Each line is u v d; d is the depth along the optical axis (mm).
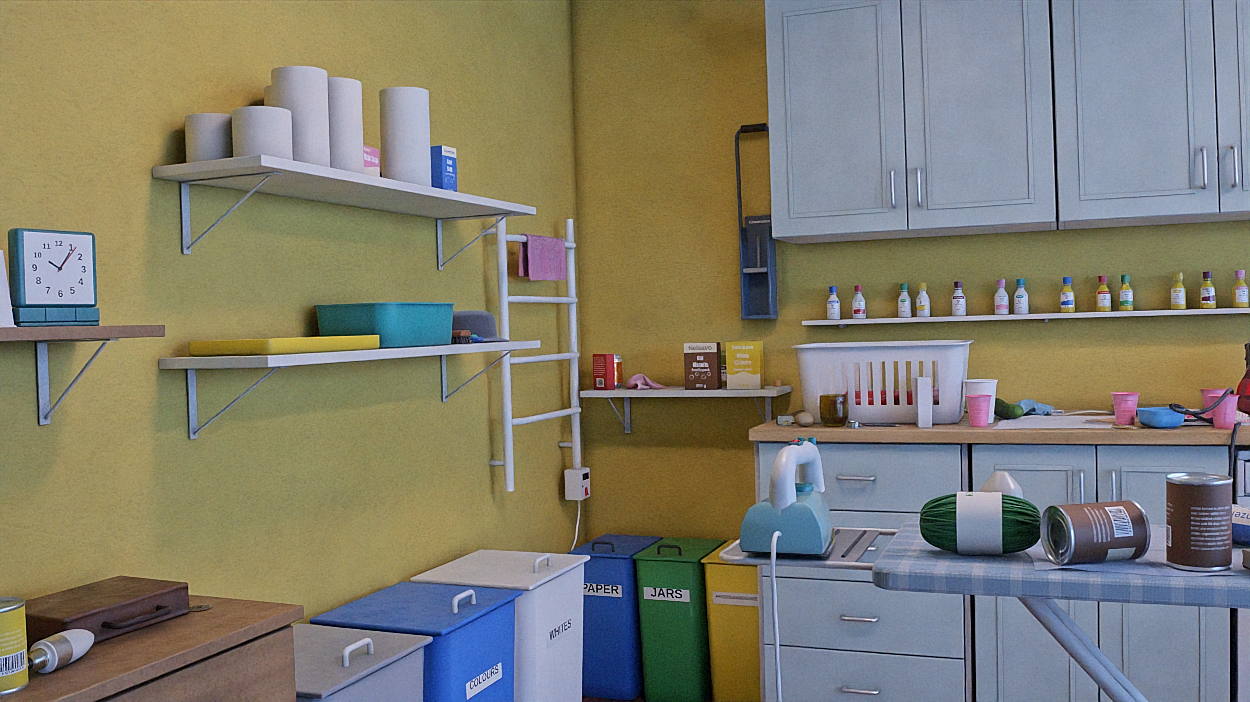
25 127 1774
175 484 2069
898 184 3110
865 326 3473
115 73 1952
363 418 2639
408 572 2804
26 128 1776
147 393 2010
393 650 2120
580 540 3805
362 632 2253
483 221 3213
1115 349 3199
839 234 3197
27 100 1778
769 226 3501
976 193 3031
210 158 2032
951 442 2786
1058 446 2709
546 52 3636
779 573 2986
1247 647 2563
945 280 3377
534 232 3525
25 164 1773
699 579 3353
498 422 3272
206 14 2169
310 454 2449
